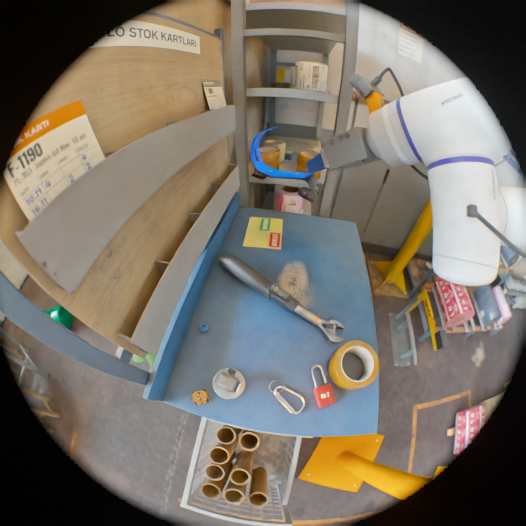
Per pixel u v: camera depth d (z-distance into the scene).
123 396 0.995
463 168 0.107
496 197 0.090
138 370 0.268
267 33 0.297
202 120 0.286
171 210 0.321
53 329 0.115
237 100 0.484
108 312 0.196
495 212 0.094
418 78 0.631
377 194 1.473
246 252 0.608
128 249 0.228
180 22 0.140
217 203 0.450
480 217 0.102
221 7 0.238
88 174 0.114
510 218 0.104
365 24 0.460
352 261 0.587
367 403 0.314
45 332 0.103
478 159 0.090
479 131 0.076
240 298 0.501
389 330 1.394
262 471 0.652
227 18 0.302
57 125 0.074
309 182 0.384
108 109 0.126
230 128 0.423
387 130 0.177
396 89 0.776
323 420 0.302
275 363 0.391
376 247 1.922
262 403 0.332
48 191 0.087
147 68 0.145
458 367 1.029
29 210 0.071
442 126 0.110
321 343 0.419
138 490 0.485
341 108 0.446
